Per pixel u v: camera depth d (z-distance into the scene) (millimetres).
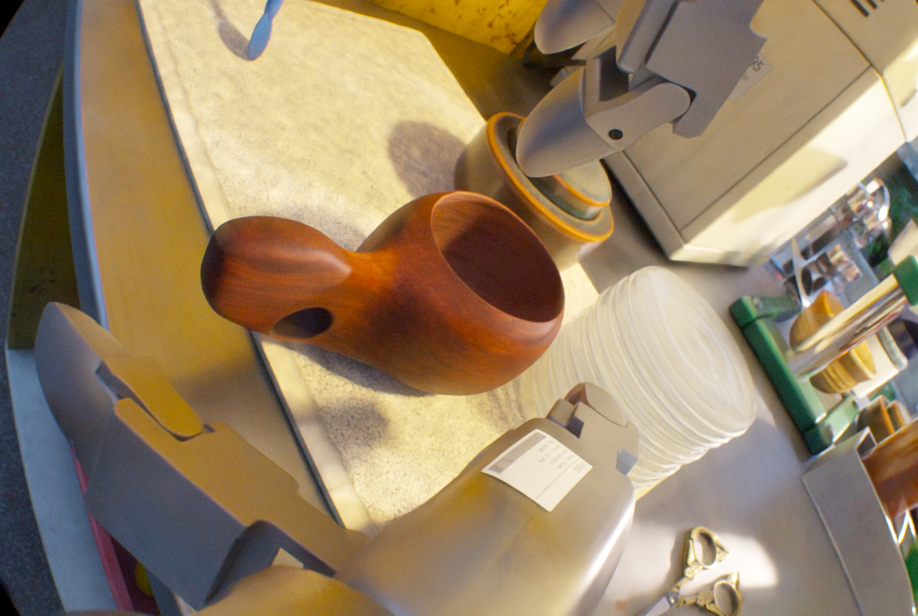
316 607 74
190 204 276
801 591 423
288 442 241
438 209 290
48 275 603
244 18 383
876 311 535
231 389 238
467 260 322
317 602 76
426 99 470
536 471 122
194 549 107
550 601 98
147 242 249
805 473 541
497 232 310
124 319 223
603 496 126
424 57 516
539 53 684
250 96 341
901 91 478
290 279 206
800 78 489
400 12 551
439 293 239
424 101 466
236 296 202
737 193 538
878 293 536
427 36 558
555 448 134
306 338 248
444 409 298
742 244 657
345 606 77
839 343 564
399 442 270
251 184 302
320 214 321
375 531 237
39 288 611
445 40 579
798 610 405
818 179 585
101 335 129
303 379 257
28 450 621
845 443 560
